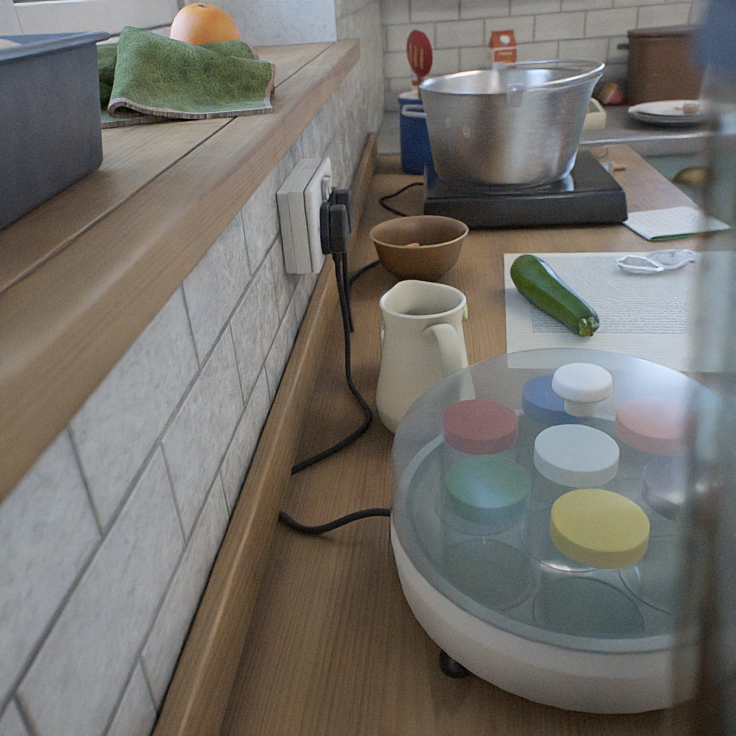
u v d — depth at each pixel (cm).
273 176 67.4
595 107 192.3
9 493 19.3
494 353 82.3
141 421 36.2
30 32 69.7
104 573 32.0
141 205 33.6
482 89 135.8
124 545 34.0
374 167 164.7
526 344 83.6
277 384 67.3
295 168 76.5
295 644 47.9
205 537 45.8
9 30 66.3
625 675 38.5
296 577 53.2
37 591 26.7
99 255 27.5
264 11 114.2
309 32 115.2
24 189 32.2
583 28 219.6
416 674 45.3
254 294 59.3
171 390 40.3
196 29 72.5
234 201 41.4
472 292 98.5
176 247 31.9
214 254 48.7
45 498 27.3
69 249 28.3
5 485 19.1
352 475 63.7
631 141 175.6
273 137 52.0
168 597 39.4
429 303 68.5
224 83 58.0
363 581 52.4
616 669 38.4
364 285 103.3
